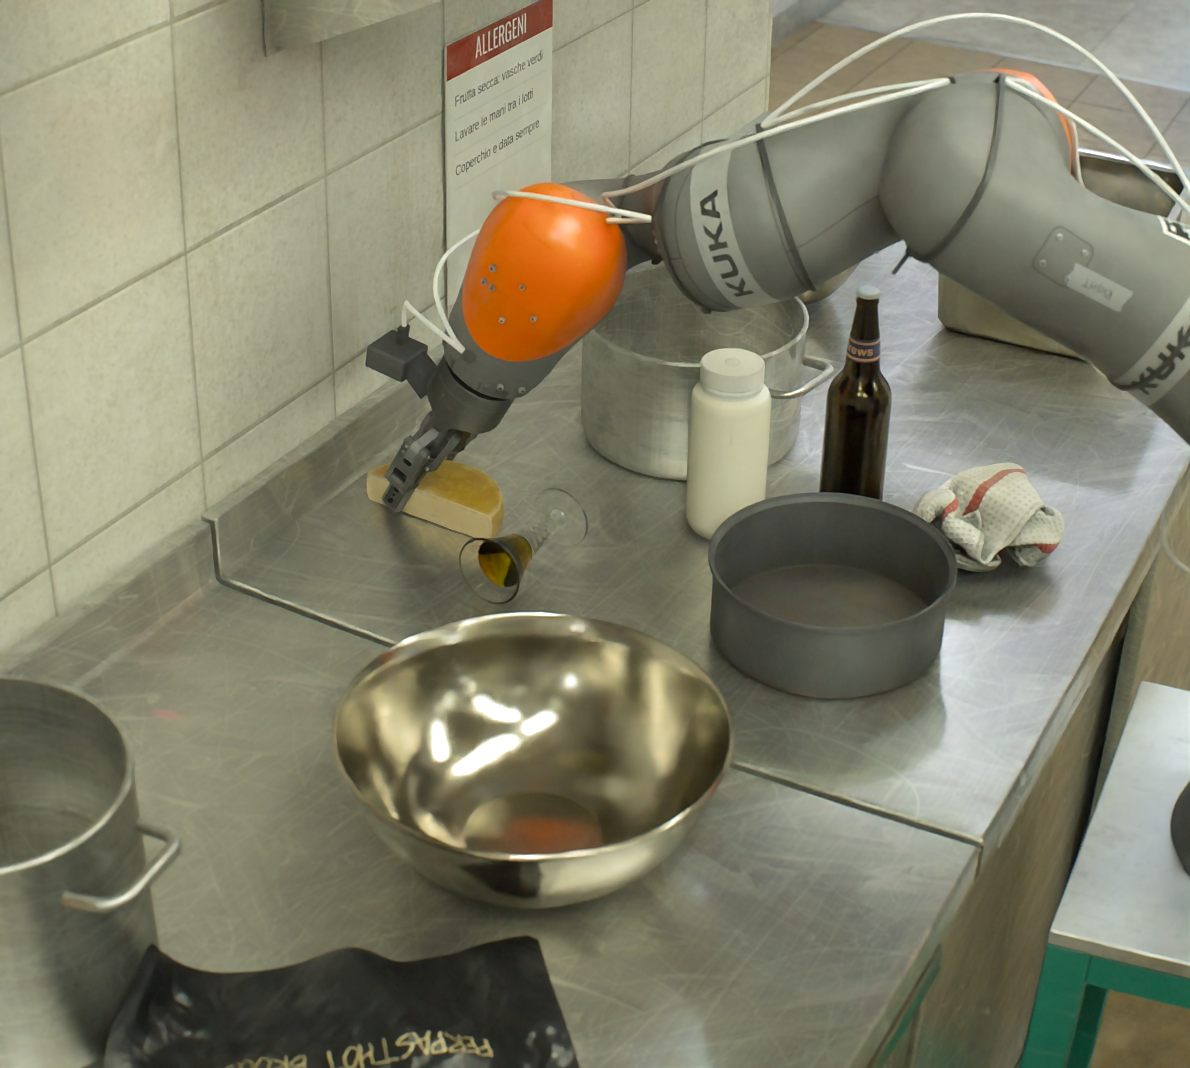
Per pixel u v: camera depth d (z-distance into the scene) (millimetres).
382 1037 1195
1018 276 1409
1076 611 1683
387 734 1428
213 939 1293
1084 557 1764
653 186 1680
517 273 1627
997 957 1801
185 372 1659
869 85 5694
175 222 1607
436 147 1953
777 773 1481
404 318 1795
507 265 1630
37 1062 1147
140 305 1587
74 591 1577
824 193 1532
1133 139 5334
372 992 1226
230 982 1250
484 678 1487
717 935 1312
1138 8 6492
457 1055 1185
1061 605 1692
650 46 2337
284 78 1703
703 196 1549
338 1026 1206
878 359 1743
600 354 1886
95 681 1564
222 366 1705
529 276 1623
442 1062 1179
